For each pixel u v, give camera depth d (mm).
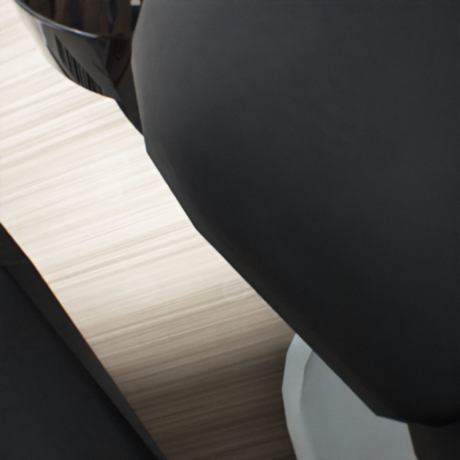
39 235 168
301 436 148
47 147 162
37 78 158
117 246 166
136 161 160
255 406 171
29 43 156
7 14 155
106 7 94
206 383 171
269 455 174
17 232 169
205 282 165
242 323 166
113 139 159
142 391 175
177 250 164
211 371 170
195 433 175
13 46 157
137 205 162
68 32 93
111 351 173
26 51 157
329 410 157
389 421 161
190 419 175
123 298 169
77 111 159
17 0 98
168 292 167
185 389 173
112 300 169
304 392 148
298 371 145
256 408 171
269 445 173
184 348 170
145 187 161
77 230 166
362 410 161
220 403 172
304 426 148
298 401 147
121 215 163
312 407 152
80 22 93
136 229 164
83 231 166
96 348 173
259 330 166
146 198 161
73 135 160
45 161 163
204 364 170
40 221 167
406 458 163
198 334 168
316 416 153
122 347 172
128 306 169
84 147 161
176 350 170
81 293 170
